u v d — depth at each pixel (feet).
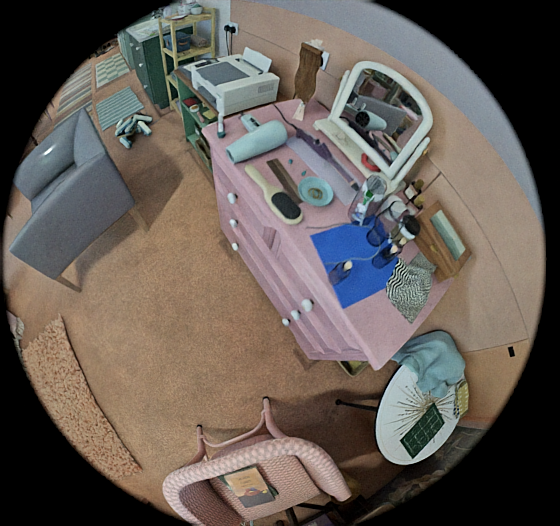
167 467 3.076
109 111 6.149
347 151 2.550
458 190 2.012
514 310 1.743
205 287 4.494
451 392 2.686
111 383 3.548
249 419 3.718
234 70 2.919
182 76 3.556
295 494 2.177
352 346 2.142
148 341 3.989
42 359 3.225
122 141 5.439
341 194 2.403
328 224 2.271
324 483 1.959
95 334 3.834
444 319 3.035
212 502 1.867
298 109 2.812
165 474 2.994
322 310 2.318
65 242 2.924
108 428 3.092
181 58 3.863
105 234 4.602
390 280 2.122
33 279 3.895
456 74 1.025
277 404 3.876
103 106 6.272
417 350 2.909
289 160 2.461
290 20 2.271
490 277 2.016
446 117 1.658
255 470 2.194
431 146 2.039
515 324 1.752
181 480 1.487
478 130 1.408
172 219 4.905
